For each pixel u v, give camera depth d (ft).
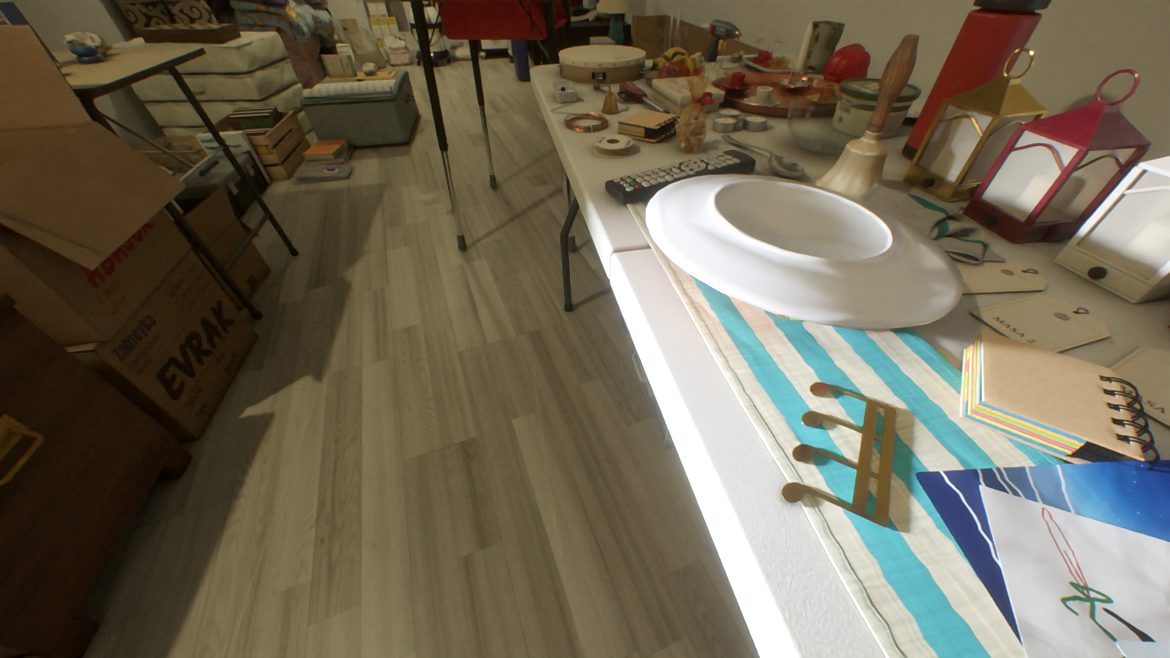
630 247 1.406
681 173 1.662
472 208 6.839
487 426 3.744
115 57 3.955
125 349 3.110
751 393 0.936
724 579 2.837
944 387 0.945
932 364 0.998
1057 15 2.102
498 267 5.587
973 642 0.602
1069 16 2.060
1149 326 1.101
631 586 2.808
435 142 9.126
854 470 0.797
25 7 6.383
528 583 2.824
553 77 3.180
